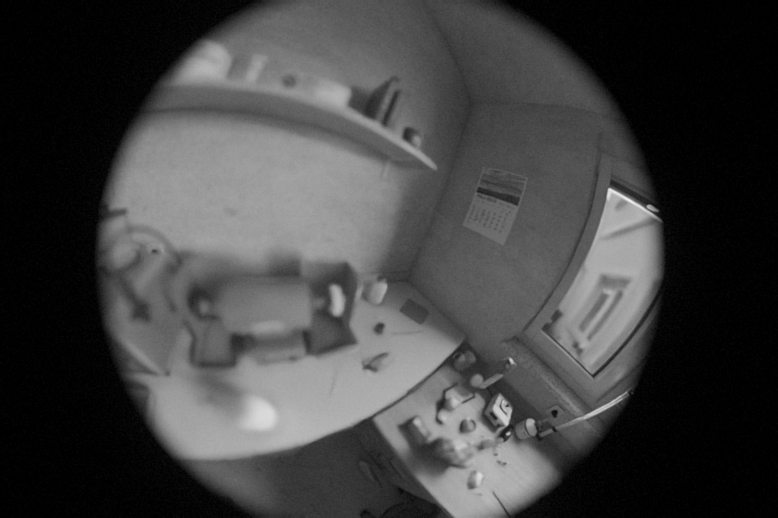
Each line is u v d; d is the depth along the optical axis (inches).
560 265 12.35
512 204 19.22
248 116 7.43
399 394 13.24
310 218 19.82
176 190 5.46
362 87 11.75
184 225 7.97
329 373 13.41
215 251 12.67
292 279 13.27
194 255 10.36
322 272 18.43
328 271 18.90
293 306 11.35
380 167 21.22
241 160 10.07
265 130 9.80
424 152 23.48
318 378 12.33
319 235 22.06
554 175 11.19
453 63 11.53
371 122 11.01
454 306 29.92
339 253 25.98
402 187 25.63
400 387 14.17
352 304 18.36
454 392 17.06
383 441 11.98
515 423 9.23
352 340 18.66
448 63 11.46
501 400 13.24
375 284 26.29
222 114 5.17
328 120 10.88
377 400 12.00
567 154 7.75
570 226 10.44
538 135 11.09
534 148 12.80
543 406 8.11
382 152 18.95
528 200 16.49
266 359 10.36
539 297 15.28
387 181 23.35
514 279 19.57
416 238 35.76
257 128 9.05
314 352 15.13
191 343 6.31
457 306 29.30
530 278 17.01
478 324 24.76
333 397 10.95
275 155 12.41
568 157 7.79
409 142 15.83
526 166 15.31
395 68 10.82
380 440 12.61
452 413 13.07
